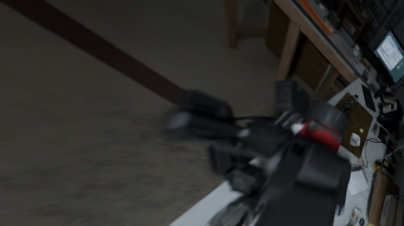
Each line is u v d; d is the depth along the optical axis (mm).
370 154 926
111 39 895
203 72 1182
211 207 332
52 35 751
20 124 603
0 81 612
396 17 5223
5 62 636
